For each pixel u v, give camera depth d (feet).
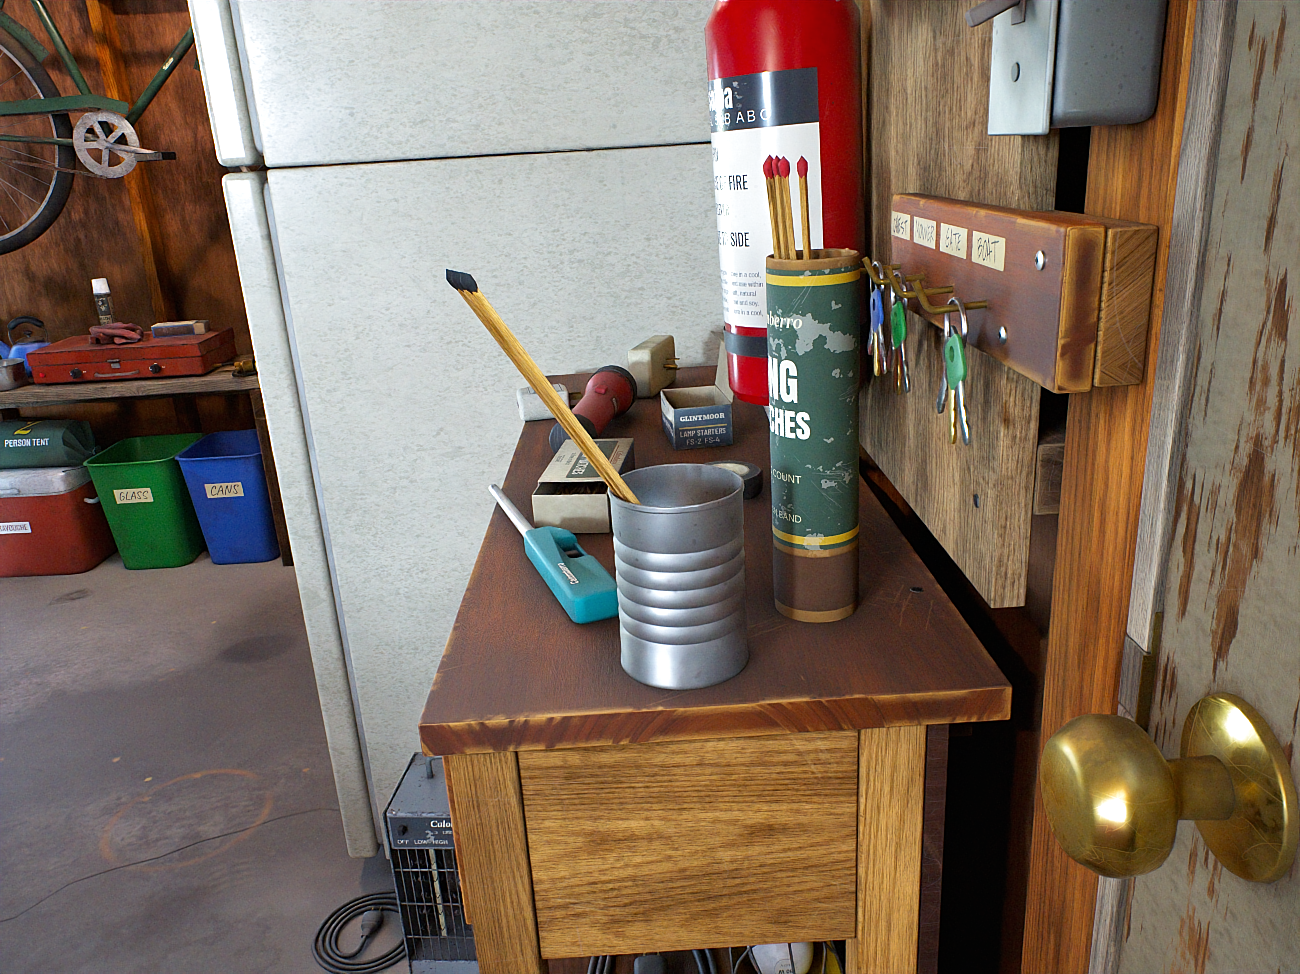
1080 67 1.174
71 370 9.519
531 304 4.625
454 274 1.529
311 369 4.695
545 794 1.889
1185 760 1.133
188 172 10.418
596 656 1.986
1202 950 1.237
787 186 1.801
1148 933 1.375
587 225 4.516
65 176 9.141
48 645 8.711
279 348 4.660
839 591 2.052
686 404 3.524
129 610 9.315
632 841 1.929
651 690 1.851
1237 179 1.070
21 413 11.201
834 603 2.056
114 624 9.043
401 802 4.640
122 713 7.541
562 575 2.202
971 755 3.026
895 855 1.941
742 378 2.461
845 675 1.863
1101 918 1.506
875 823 1.916
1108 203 1.353
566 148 4.411
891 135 2.180
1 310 10.825
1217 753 1.130
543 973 2.056
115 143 8.918
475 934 1.977
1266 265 1.030
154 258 10.427
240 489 9.928
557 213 4.496
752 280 2.341
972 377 1.750
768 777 1.890
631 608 1.842
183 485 10.134
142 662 8.309
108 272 10.726
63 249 10.635
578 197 4.476
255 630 8.766
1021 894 2.670
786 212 1.819
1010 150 1.515
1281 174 0.998
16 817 6.383
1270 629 1.061
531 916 1.966
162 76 8.907
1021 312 1.366
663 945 2.014
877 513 2.641
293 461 4.840
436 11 4.213
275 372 4.695
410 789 4.731
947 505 1.941
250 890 5.617
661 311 4.653
